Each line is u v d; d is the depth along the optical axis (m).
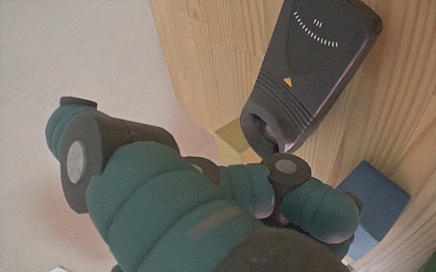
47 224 0.408
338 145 0.158
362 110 0.127
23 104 0.280
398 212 0.115
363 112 0.127
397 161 0.120
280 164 0.064
